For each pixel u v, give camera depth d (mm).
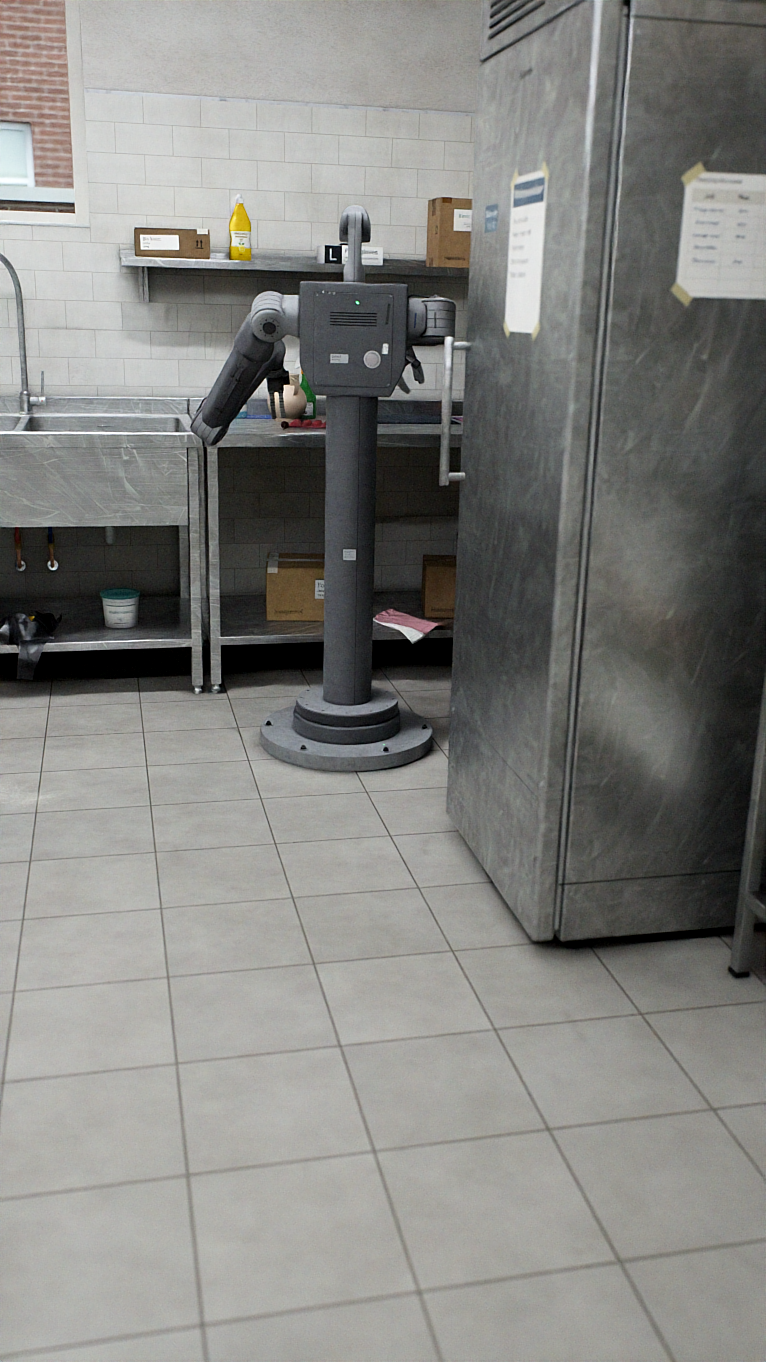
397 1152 1995
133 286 4477
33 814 3252
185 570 4758
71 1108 2083
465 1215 1862
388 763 3629
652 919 2629
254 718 4042
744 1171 1974
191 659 4268
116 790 3424
